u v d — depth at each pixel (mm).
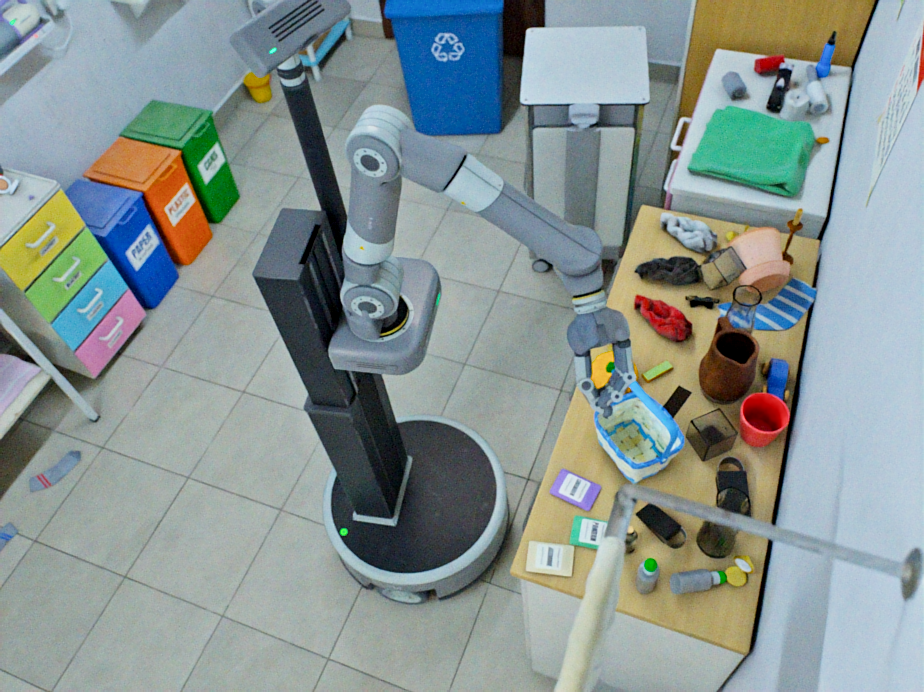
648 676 1967
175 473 2887
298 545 2680
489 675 2381
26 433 3045
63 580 2673
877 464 1032
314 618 2527
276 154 3932
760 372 1936
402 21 3380
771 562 1654
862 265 1518
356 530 2414
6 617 2611
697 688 1895
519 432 2874
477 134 3900
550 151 2664
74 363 3059
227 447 2935
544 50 2787
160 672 2464
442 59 3532
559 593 1707
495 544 2444
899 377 1038
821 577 1175
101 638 2544
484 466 2508
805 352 1982
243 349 3207
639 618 1622
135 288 3256
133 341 3279
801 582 1306
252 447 2927
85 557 2716
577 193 2786
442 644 2447
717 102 2502
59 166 3200
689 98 2918
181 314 3348
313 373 1790
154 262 3284
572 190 2778
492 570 2574
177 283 3457
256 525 2737
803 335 1993
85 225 2849
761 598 1659
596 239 1355
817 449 1477
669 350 1997
